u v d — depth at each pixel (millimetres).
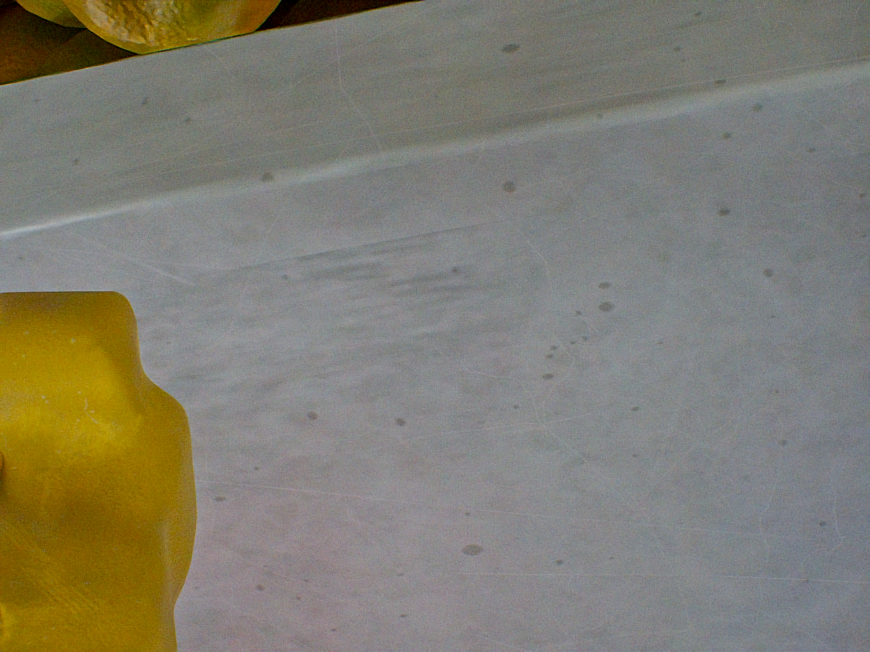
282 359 319
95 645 178
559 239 302
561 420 331
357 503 345
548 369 322
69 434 197
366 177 293
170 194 296
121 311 204
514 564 358
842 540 356
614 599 366
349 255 304
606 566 359
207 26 648
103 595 181
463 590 363
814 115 286
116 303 205
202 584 360
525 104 291
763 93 284
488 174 293
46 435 196
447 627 371
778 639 376
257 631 371
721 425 333
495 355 320
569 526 351
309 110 299
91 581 183
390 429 332
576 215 299
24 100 314
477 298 311
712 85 285
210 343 316
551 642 375
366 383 324
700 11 294
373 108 297
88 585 182
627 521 350
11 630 178
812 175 294
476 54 299
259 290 308
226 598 363
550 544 354
